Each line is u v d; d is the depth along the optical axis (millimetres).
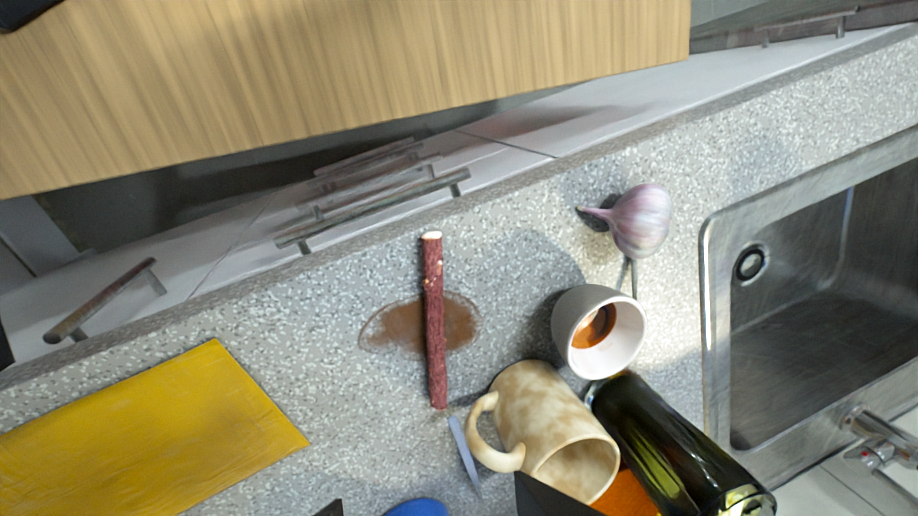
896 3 588
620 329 324
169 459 283
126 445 270
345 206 582
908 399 609
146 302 445
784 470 572
